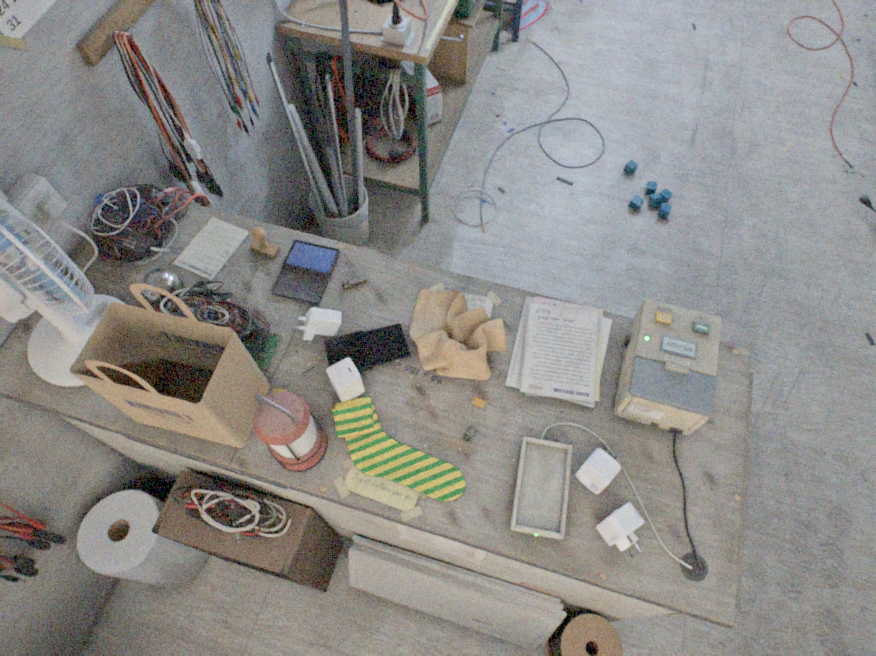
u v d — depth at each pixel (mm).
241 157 1917
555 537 1041
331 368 1115
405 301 1288
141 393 944
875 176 2773
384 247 2521
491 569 1500
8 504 1352
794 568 1927
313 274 1311
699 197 2690
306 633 1810
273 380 1192
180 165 1536
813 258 2535
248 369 1067
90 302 1041
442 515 1070
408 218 2600
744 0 3423
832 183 2747
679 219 2626
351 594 1865
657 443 1143
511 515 1072
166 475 1848
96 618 1808
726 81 3078
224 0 1626
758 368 2276
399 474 1100
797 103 3007
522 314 1272
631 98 3002
